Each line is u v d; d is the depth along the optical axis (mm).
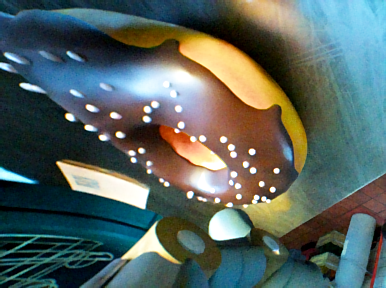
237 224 100
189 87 96
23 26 100
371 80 121
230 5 104
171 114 102
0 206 785
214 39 104
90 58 96
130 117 108
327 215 2398
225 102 101
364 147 159
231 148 111
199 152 152
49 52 99
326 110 141
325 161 178
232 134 108
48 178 301
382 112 135
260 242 78
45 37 98
